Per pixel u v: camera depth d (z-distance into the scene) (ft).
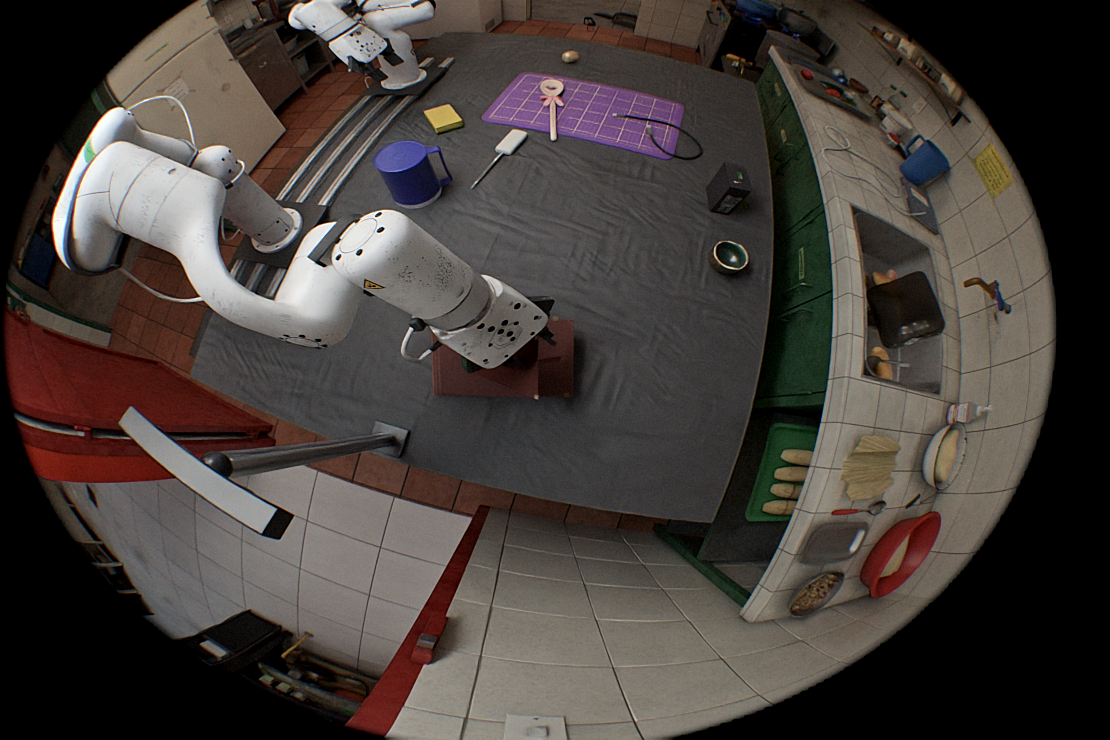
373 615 3.840
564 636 1.516
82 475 1.220
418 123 2.677
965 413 1.636
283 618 3.633
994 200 1.301
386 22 1.881
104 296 5.286
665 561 3.139
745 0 3.503
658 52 7.160
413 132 2.646
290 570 4.005
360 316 2.218
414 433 2.032
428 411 2.067
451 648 1.210
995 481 0.868
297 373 2.118
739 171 2.125
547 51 3.029
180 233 0.698
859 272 2.236
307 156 2.621
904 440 1.870
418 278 0.970
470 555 2.679
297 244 2.269
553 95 2.693
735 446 2.001
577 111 2.698
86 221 0.477
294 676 2.441
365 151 2.525
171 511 4.101
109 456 1.694
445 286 1.047
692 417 2.055
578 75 2.881
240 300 0.796
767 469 3.123
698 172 2.537
